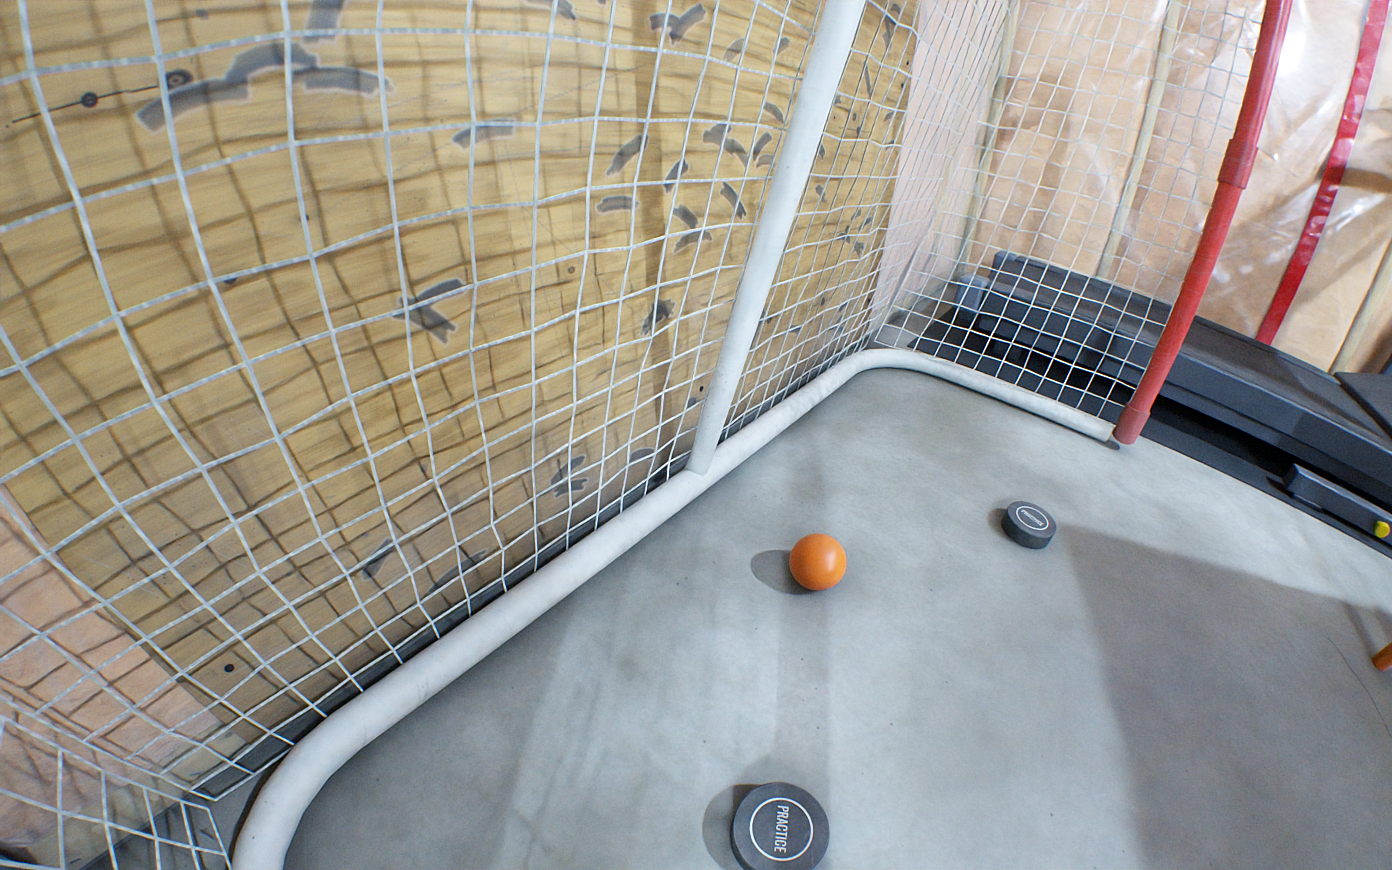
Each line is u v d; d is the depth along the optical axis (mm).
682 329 602
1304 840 258
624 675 465
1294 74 738
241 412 263
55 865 191
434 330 357
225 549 280
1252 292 1097
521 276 399
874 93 727
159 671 263
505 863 318
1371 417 726
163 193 180
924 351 1148
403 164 283
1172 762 359
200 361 231
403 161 282
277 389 278
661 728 422
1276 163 891
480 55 284
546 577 509
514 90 316
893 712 435
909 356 1034
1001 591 555
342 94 232
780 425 793
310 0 189
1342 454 648
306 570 339
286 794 301
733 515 658
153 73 148
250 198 219
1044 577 572
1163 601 529
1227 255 1110
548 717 424
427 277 334
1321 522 654
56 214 138
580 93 358
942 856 325
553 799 364
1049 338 1041
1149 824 316
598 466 583
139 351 200
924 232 1267
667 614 526
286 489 306
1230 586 541
